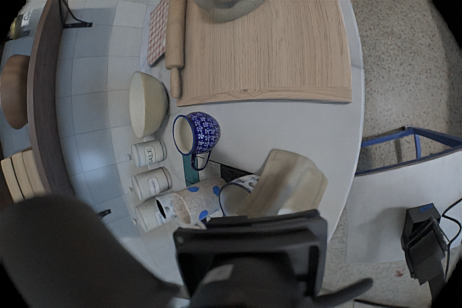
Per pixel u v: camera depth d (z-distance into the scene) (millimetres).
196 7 260
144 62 495
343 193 180
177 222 675
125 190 560
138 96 491
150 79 367
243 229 88
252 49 207
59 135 318
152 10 416
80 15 225
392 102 521
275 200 163
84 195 415
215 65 268
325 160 193
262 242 73
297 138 217
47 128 217
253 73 219
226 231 88
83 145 401
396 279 453
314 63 154
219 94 278
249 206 200
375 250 248
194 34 287
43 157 180
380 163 647
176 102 429
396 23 299
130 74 487
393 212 217
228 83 257
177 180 539
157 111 392
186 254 82
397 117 517
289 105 213
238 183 219
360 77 132
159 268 728
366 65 574
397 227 204
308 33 144
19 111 113
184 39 307
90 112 402
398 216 205
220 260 69
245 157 296
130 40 435
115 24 358
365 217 276
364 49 543
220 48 249
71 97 328
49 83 208
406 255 104
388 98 534
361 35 517
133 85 449
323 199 204
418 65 307
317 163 203
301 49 159
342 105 160
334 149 181
